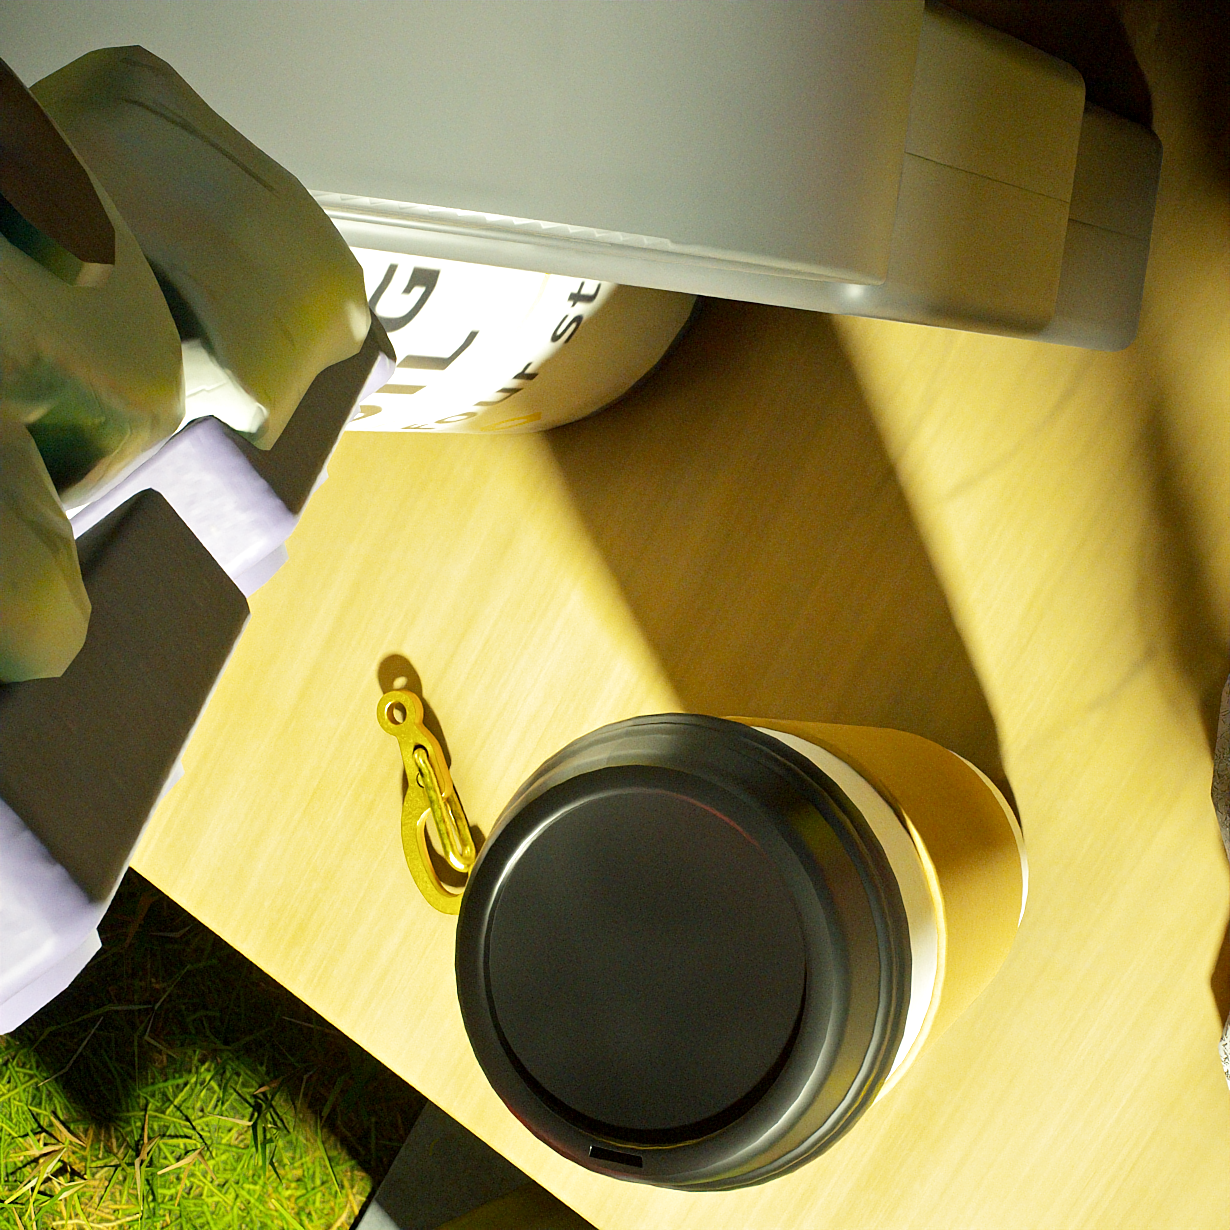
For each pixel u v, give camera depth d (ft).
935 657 1.552
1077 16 1.502
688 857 1.242
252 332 0.228
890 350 1.555
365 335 0.270
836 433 1.571
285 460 0.224
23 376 0.179
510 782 1.667
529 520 1.654
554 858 1.270
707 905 1.238
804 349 1.577
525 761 1.662
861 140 0.854
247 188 0.254
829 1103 1.229
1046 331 1.333
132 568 0.178
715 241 0.808
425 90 0.769
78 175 0.204
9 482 0.164
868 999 1.221
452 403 1.454
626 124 0.786
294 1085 4.062
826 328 1.571
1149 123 1.488
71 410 0.184
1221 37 1.469
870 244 0.876
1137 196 1.427
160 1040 4.158
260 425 0.220
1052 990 1.532
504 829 1.274
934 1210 1.566
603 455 1.632
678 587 1.616
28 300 0.182
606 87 0.782
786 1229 1.605
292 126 0.769
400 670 1.695
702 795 1.232
